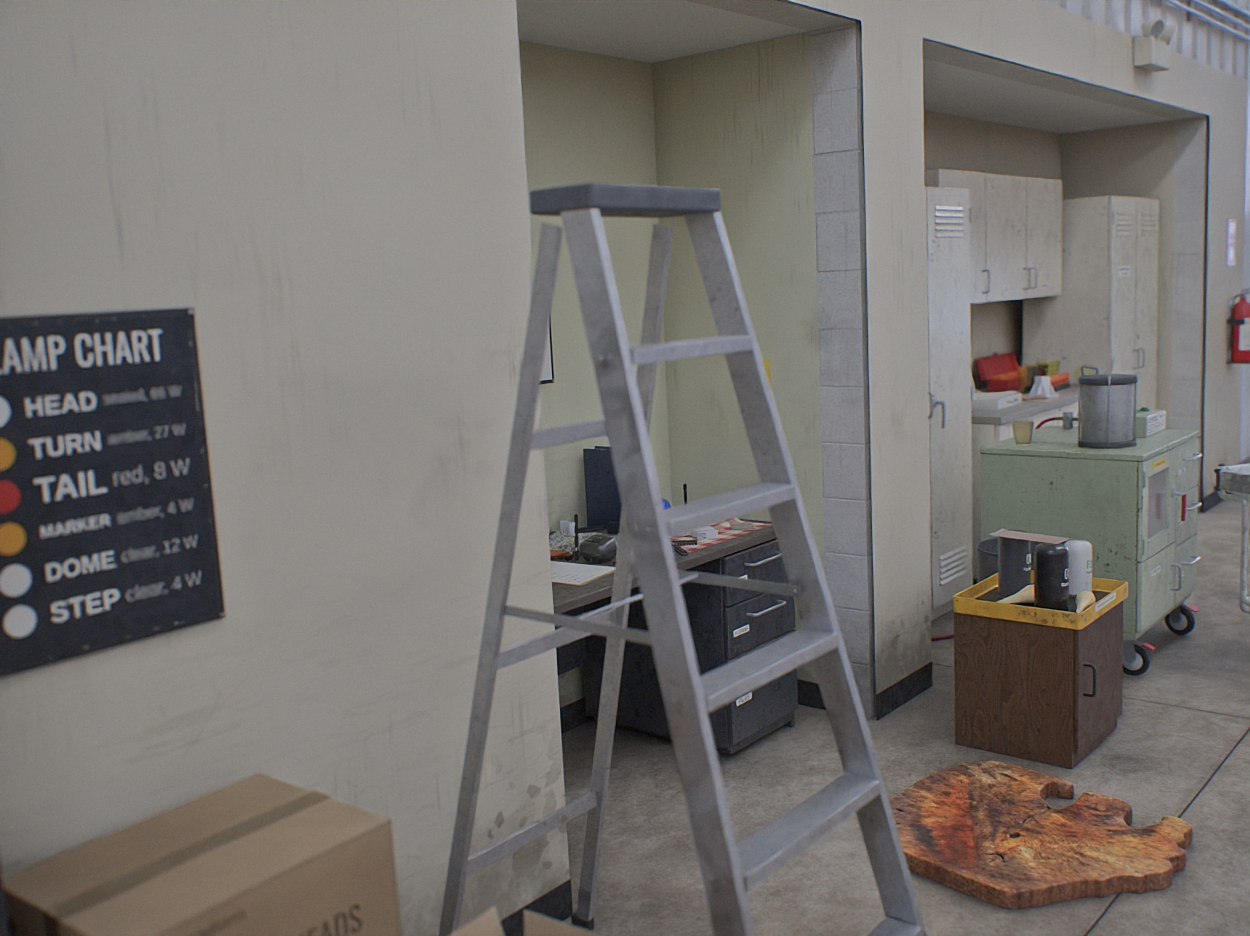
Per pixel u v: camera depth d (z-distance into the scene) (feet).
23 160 6.461
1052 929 9.654
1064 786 11.976
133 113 6.916
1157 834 10.807
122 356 6.899
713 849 6.800
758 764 13.243
